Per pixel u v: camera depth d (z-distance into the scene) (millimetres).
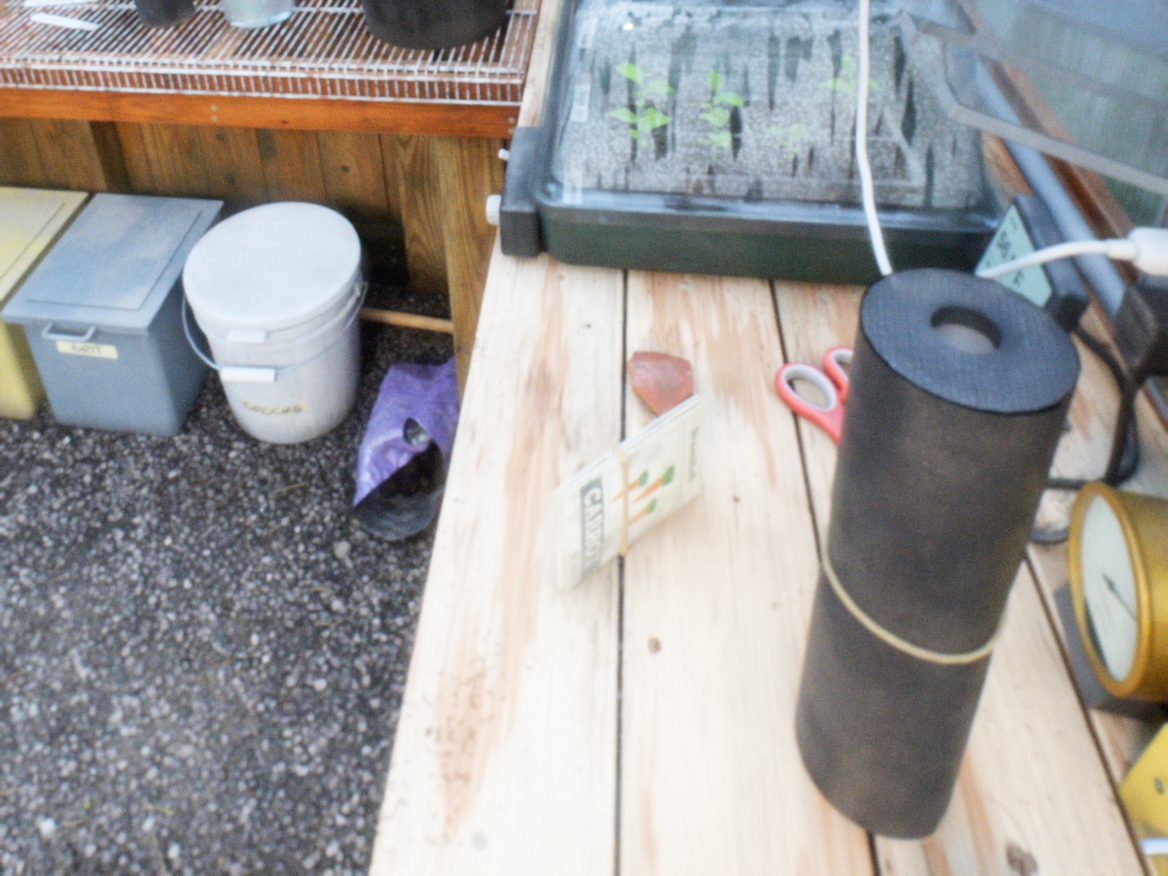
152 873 1119
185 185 2075
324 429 1653
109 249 1717
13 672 1344
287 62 1205
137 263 1675
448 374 1566
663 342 736
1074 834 446
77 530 1534
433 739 504
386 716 1251
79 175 2004
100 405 1674
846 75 1013
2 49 1413
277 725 1255
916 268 393
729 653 530
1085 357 689
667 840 457
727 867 446
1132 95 494
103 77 1266
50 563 1490
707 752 488
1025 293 617
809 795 468
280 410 1602
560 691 520
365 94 1192
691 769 482
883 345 357
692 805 468
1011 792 462
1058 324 360
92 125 1948
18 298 1625
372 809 1157
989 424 329
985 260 684
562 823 466
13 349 1682
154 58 1247
